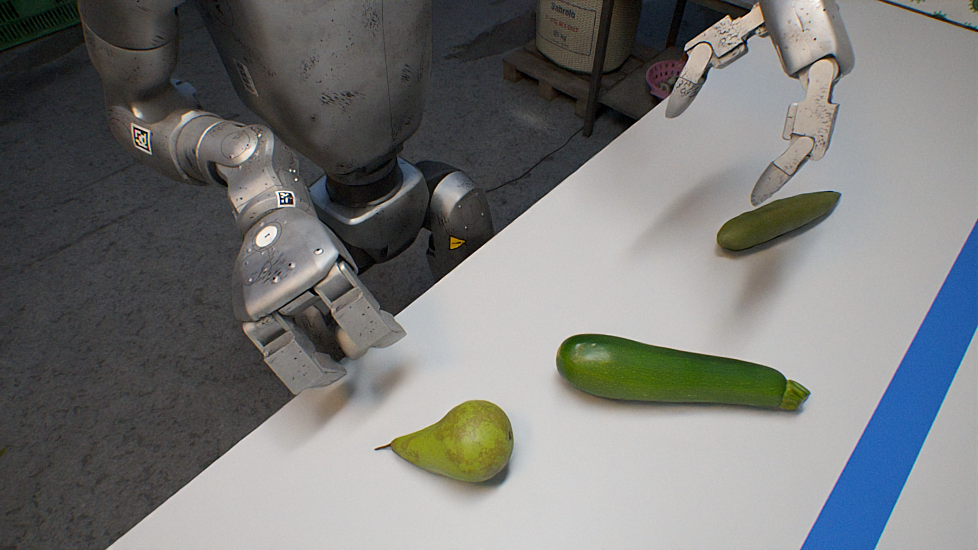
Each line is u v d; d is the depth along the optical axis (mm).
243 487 437
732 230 557
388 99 584
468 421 411
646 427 469
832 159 682
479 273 570
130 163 1900
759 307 546
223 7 468
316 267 388
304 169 1888
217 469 445
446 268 879
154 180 1849
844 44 361
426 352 512
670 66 1921
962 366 507
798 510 429
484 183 1851
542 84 2106
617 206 630
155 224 1727
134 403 1362
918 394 490
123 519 1198
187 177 520
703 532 419
